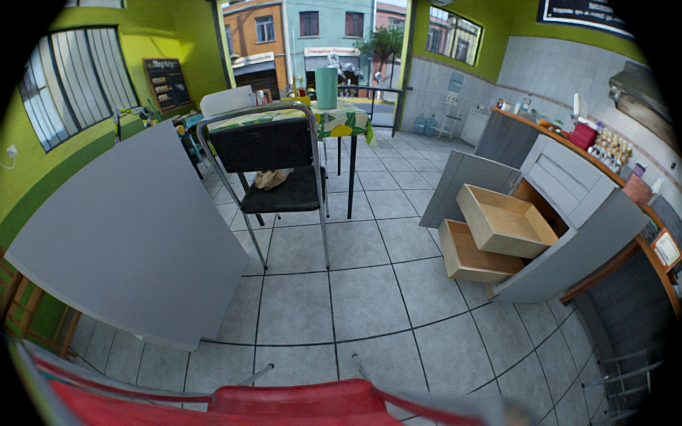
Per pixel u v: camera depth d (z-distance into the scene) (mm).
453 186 765
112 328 508
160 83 1263
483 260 774
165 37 984
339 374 581
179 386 442
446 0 1076
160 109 1431
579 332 439
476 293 803
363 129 723
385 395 156
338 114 661
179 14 896
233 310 757
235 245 835
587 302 488
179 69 1526
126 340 498
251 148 448
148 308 334
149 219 353
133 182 285
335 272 938
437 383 519
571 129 1098
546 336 524
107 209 218
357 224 1205
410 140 2754
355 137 789
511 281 586
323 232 772
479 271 643
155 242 379
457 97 2381
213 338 631
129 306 270
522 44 1196
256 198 682
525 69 1442
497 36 1432
